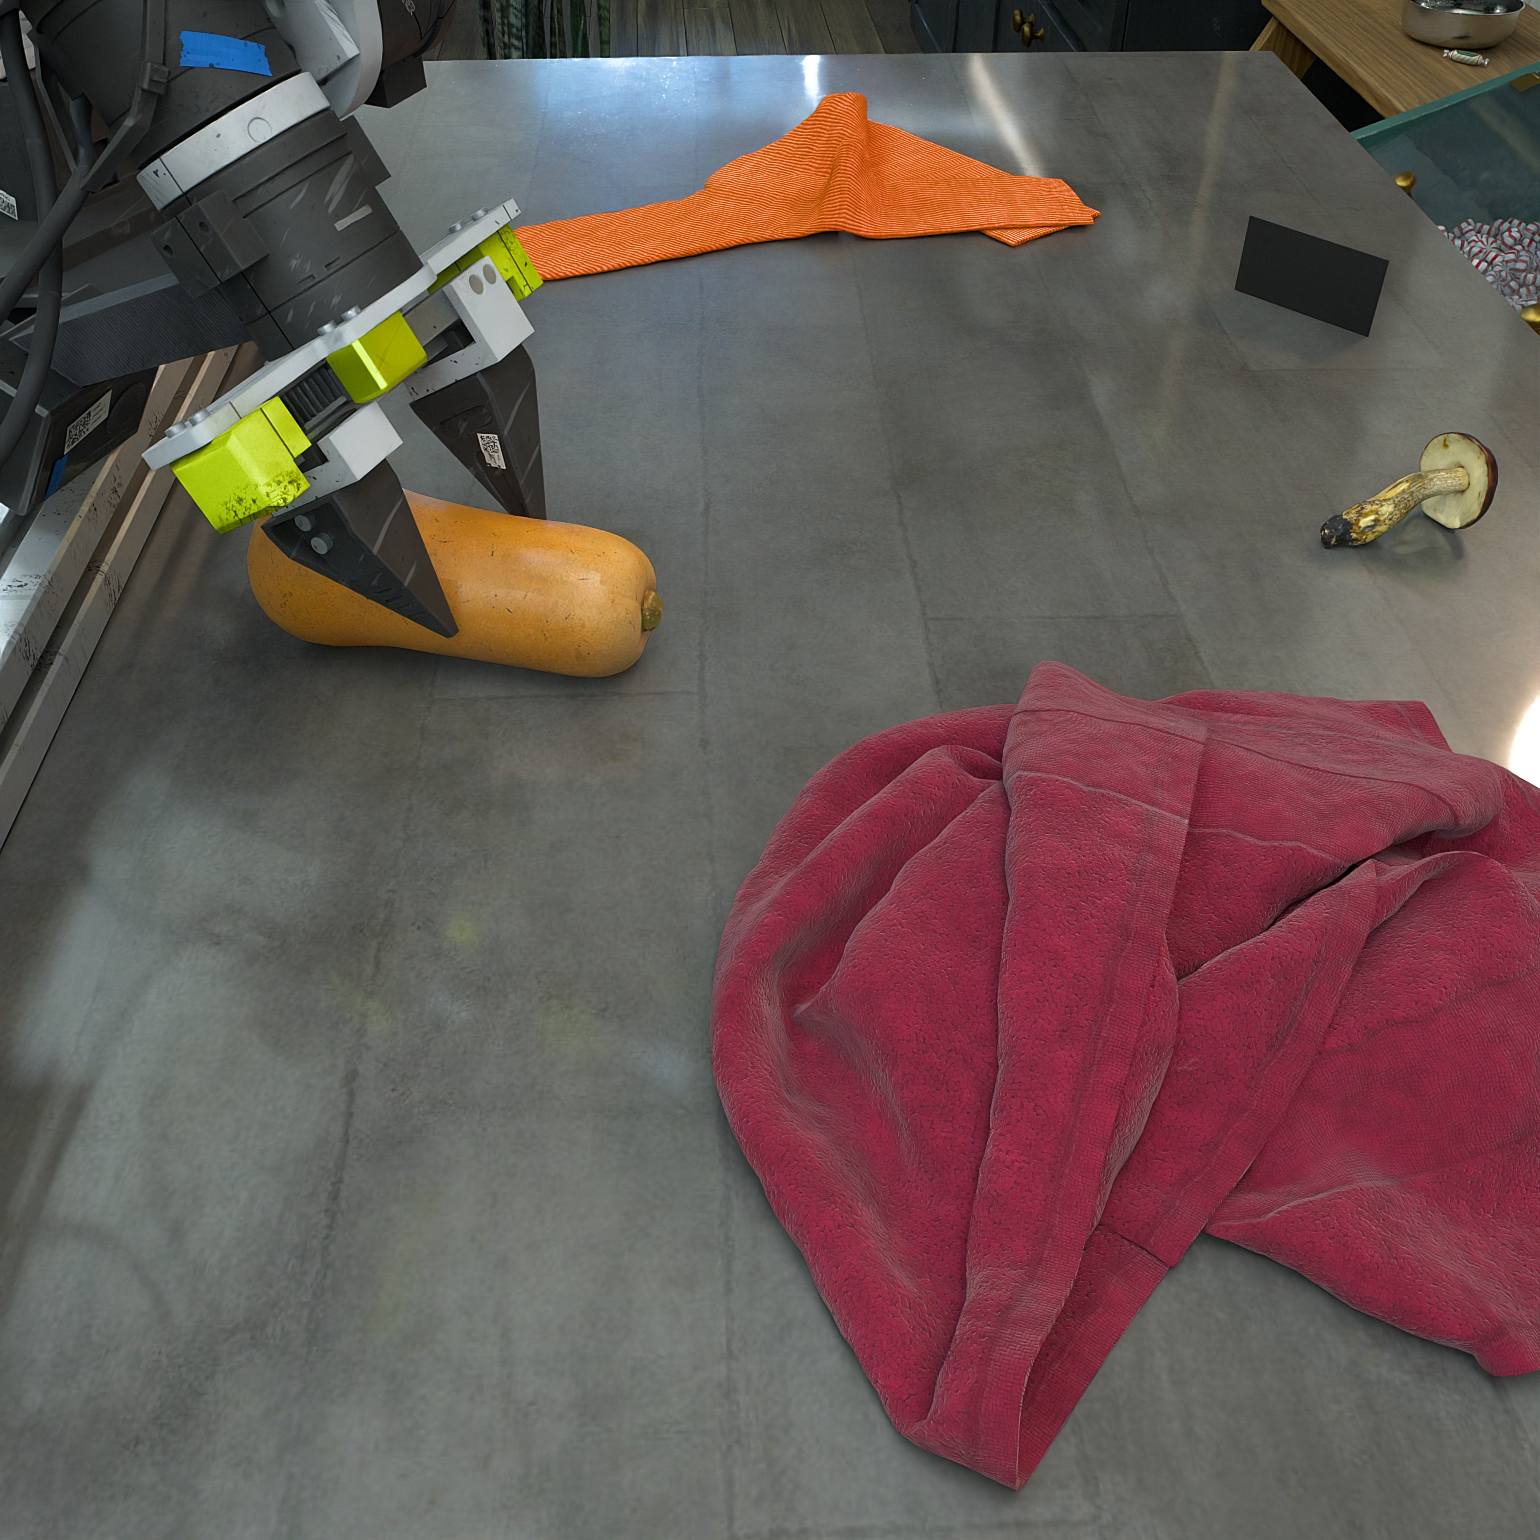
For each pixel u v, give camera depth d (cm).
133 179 68.5
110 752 48.0
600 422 63.5
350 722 49.0
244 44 40.6
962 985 37.0
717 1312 33.8
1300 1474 31.0
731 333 69.7
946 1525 30.3
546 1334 33.4
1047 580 54.9
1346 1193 34.5
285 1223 35.5
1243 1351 33.0
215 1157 36.8
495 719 49.1
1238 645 52.0
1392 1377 32.6
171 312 45.8
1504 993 36.1
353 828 45.4
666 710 49.4
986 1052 36.2
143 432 56.7
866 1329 32.4
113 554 53.6
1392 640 52.2
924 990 36.8
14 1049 39.2
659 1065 38.8
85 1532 30.2
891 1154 36.3
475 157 86.4
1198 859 39.5
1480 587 54.5
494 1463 31.3
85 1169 36.5
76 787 46.7
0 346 47.5
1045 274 74.4
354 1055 39.1
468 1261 34.7
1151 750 40.4
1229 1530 30.2
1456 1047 35.6
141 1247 35.0
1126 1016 35.0
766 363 67.4
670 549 56.4
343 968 41.3
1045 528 57.4
